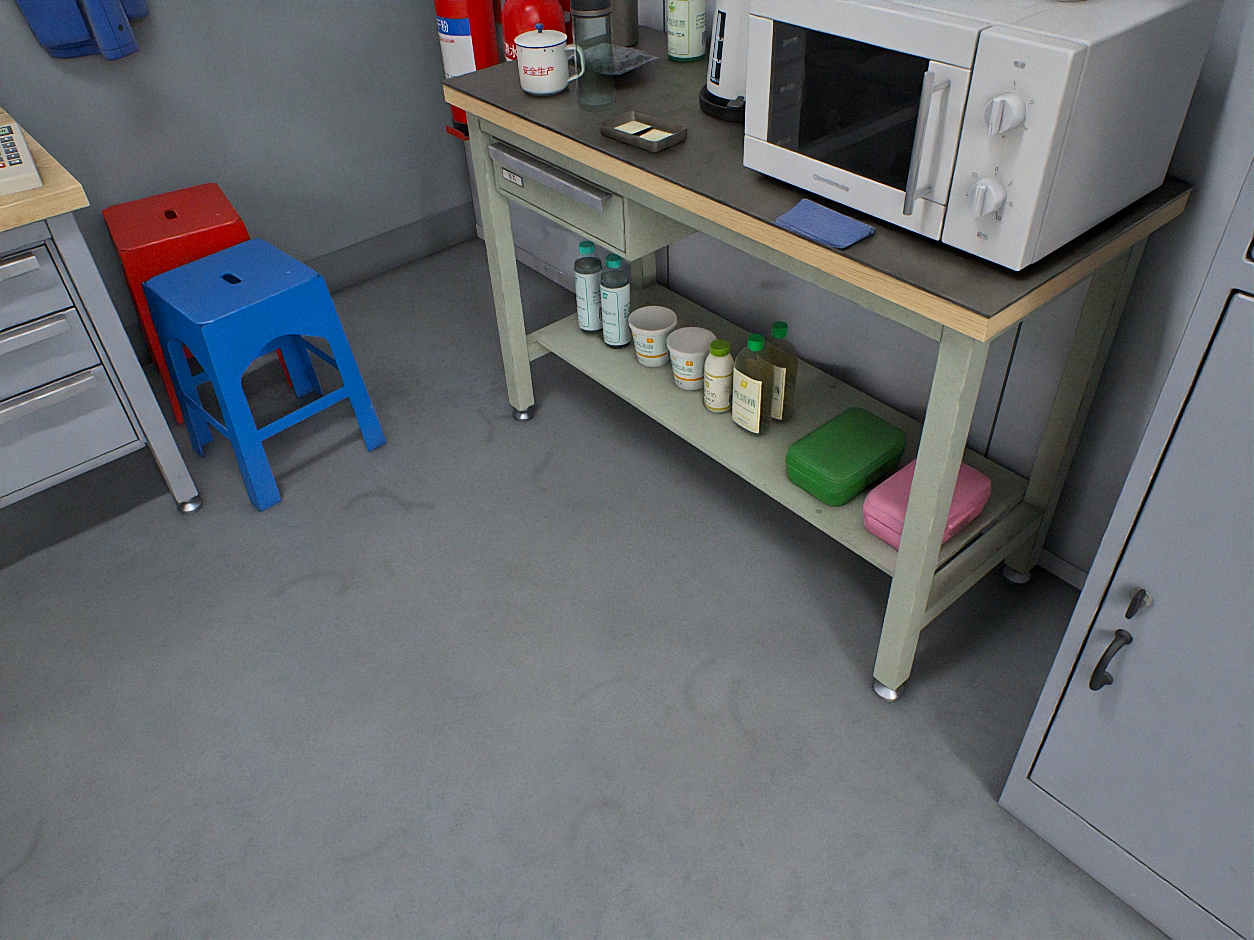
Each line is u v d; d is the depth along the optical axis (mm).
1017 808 1447
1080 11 1065
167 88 2268
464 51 2366
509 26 2133
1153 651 1121
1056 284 1174
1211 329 901
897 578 1465
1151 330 1478
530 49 1656
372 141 2675
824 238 1238
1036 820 1425
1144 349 1500
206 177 2425
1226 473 954
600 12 1534
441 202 2918
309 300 1962
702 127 1566
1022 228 1099
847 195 1276
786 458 1739
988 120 1048
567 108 1659
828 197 1303
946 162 1137
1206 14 1131
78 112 2171
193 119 2339
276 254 2036
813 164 1297
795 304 2068
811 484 1710
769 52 1269
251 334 1899
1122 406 1574
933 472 1304
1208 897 1228
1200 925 1261
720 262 2199
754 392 1801
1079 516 1741
